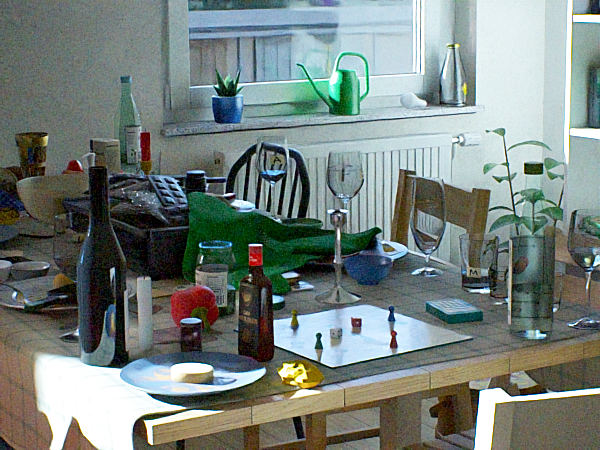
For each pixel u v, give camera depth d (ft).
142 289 6.974
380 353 6.891
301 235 9.639
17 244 9.818
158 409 6.064
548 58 16.845
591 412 5.389
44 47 13.612
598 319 7.550
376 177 15.454
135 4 14.041
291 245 8.930
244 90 15.247
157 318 7.684
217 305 7.634
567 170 14.898
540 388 11.512
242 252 8.731
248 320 6.785
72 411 6.590
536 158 17.087
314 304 7.969
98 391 6.336
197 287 7.372
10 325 7.502
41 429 7.001
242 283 6.798
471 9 16.370
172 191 9.088
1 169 11.894
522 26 16.667
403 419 8.931
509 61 16.643
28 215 10.992
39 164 12.036
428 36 16.418
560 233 8.968
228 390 6.165
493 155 16.729
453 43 16.374
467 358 6.853
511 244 7.118
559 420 5.358
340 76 15.424
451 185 10.569
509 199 16.960
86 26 13.805
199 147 14.657
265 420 6.189
